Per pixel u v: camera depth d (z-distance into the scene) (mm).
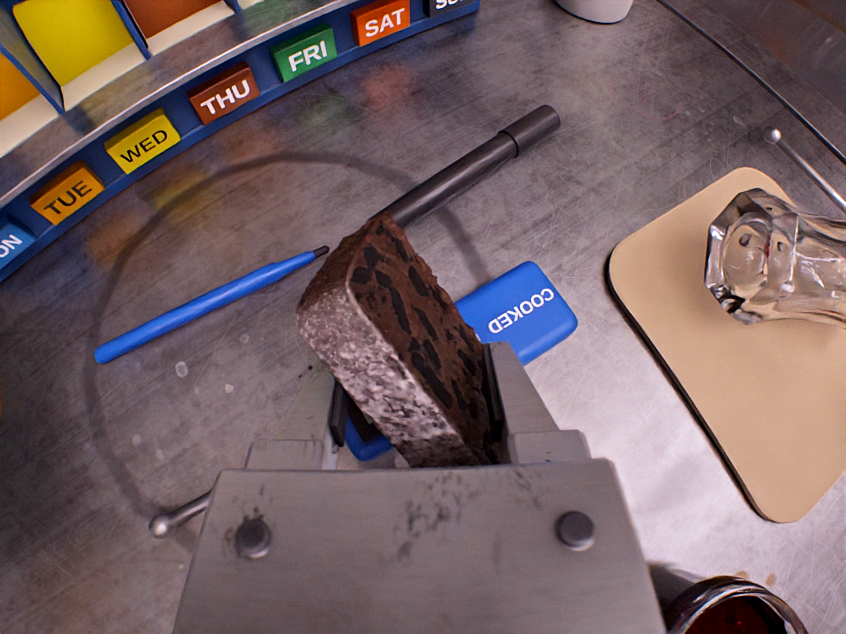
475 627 56
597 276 224
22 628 168
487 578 61
